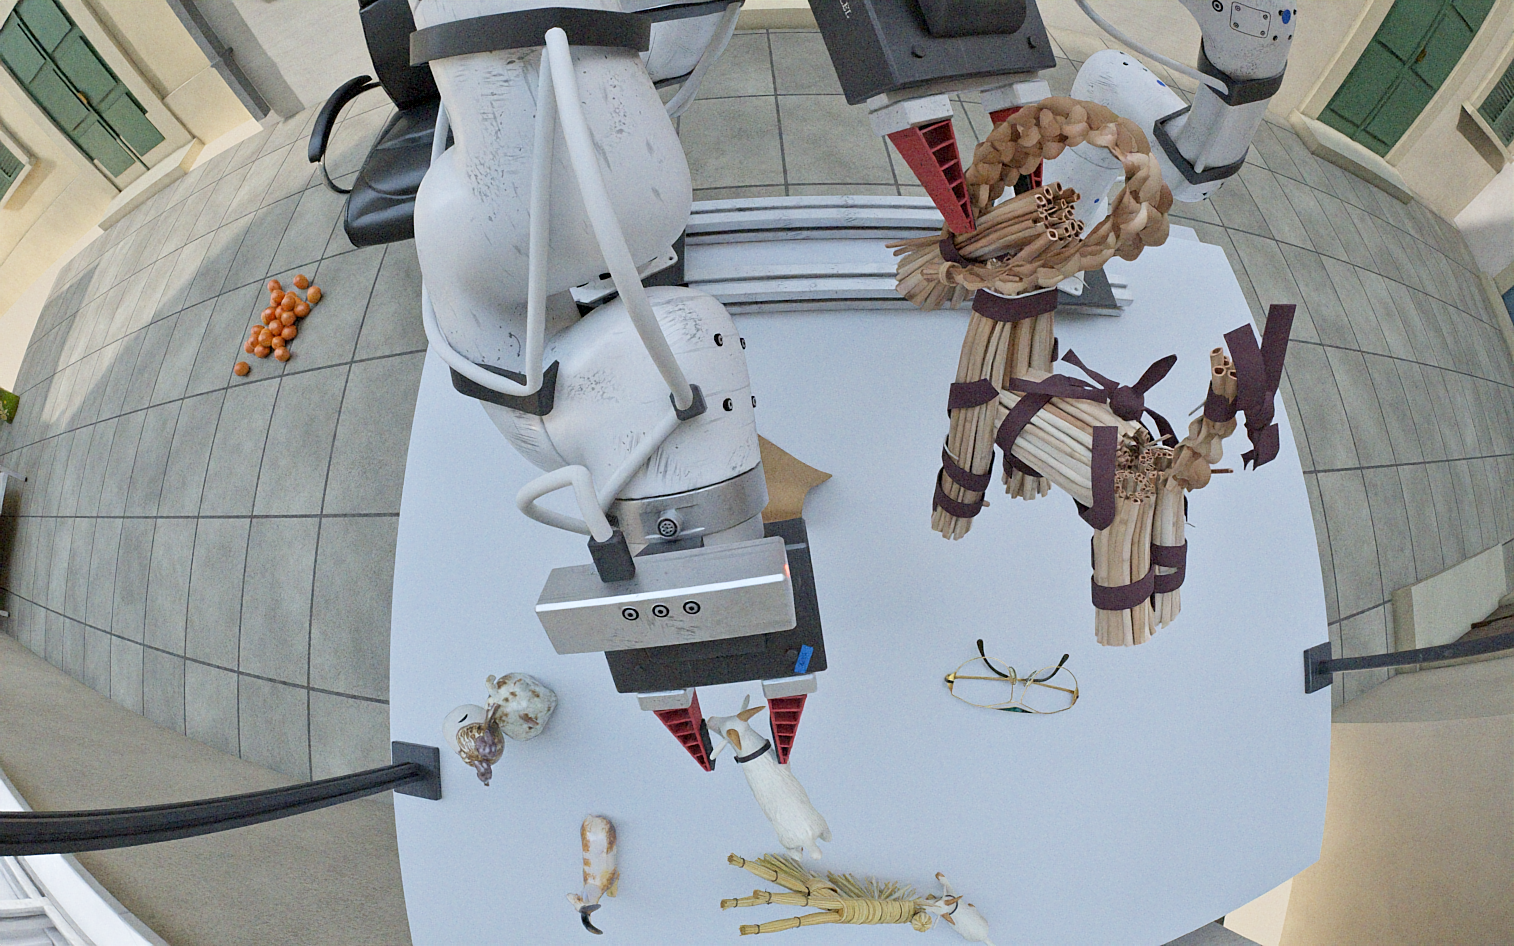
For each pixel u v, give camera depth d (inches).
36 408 71.34
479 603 21.89
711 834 18.80
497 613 21.74
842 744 19.63
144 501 58.48
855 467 22.81
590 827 18.03
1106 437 8.69
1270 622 19.29
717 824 18.92
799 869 16.92
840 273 23.85
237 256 72.08
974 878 17.52
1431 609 38.12
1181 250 25.73
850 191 64.70
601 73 6.27
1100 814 17.77
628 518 9.30
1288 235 62.34
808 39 76.51
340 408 59.79
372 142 76.75
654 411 8.63
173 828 7.28
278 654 50.82
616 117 6.56
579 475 6.88
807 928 17.37
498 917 17.73
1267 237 62.05
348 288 65.77
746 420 9.59
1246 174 66.64
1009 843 17.85
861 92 7.92
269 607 52.57
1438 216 68.35
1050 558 21.20
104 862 13.17
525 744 20.09
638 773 19.64
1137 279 25.12
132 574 54.84
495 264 7.69
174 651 51.05
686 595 7.26
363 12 35.94
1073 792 18.22
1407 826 20.37
